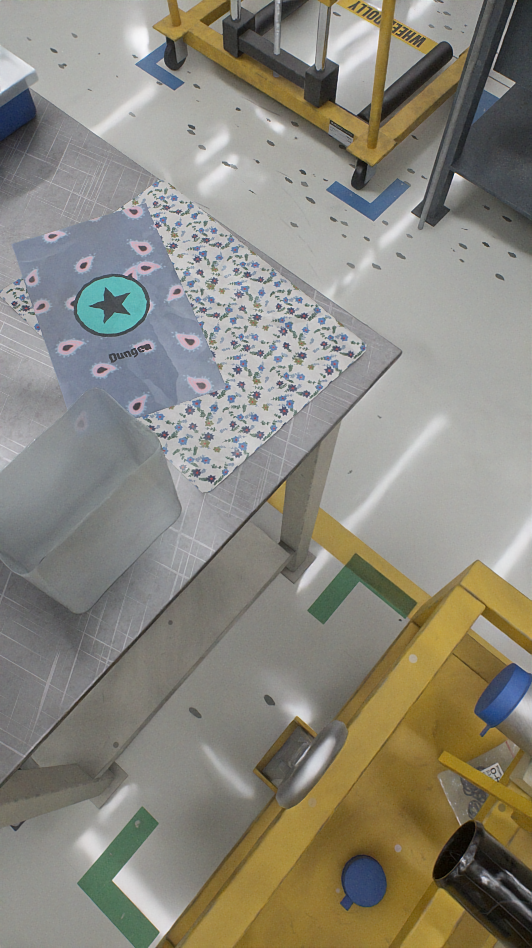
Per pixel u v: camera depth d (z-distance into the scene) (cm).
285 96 199.1
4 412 70.9
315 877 107.7
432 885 83.3
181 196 82.1
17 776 89.4
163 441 69.5
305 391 72.1
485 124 184.6
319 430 70.6
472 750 115.3
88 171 83.8
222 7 214.9
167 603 63.5
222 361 73.4
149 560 65.0
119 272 77.6
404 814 111.3
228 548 137.7
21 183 82.9
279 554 137.4
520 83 155.0
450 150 174.9
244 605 133.3
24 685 60.5
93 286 76.8
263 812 111.1
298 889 107.0
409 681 89.5
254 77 202.1
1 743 58.6
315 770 54.2
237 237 80.2
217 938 78.2
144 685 127.2
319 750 55.0
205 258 78.7
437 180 178.4
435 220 196.6
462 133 169.5
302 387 72.3
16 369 72.9
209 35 206.4
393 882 107.6
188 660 129.1
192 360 73.3
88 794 124.3
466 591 94.3
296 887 107.1
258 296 76.8
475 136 182.8
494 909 53.9
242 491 67.9
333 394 72.3
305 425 70.8
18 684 60.5
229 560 136.7
